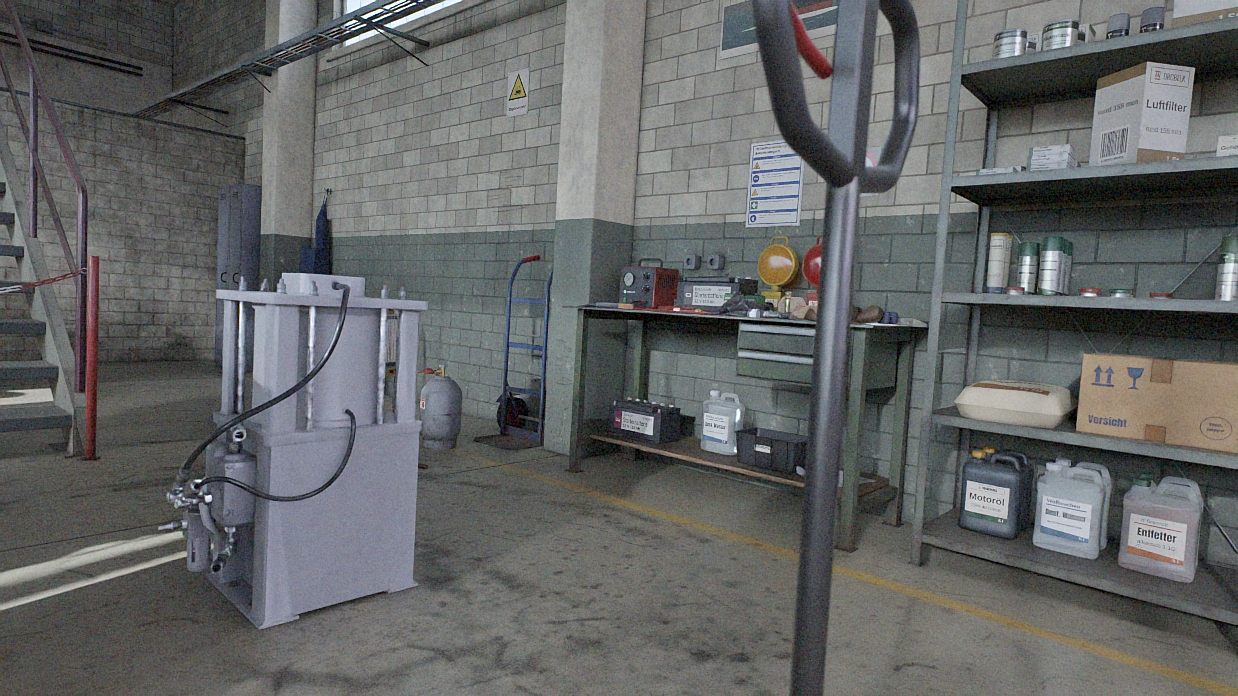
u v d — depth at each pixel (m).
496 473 3.488
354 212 6.217
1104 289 2.598
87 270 3.278
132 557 2.206
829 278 0.692
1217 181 2.302
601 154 3.835
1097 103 2.278
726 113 3.668
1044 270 2.445
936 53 2.982
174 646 1.689
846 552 2.626
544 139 4.589
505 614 1.948
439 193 5.367
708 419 3.374
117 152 6.937
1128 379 2.193
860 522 3.021
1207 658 1.954
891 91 3.105
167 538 2.380
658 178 3.966
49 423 3.295
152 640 1.712
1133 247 2.542
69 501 2.711
